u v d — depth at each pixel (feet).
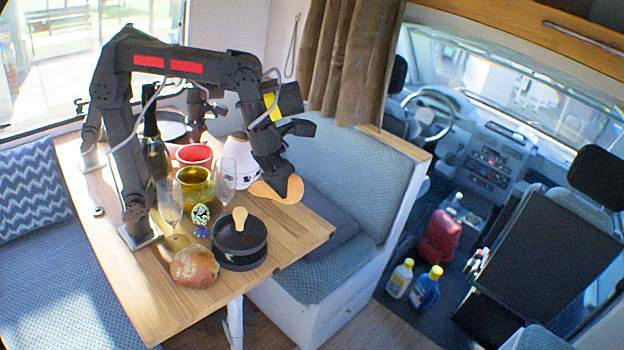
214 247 2.350
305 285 3.360
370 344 4.717
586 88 3.362
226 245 2.203
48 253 2.861
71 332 2.254
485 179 6.643
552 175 5.774
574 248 3.156
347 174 4.297
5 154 2.687
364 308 5.305
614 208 2.698
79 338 2.236
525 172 6.187
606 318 2.746
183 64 1.621
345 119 3.748
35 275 2.575
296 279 3.412
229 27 4.458
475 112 7.207
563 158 5.953
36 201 2.933
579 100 4.749
